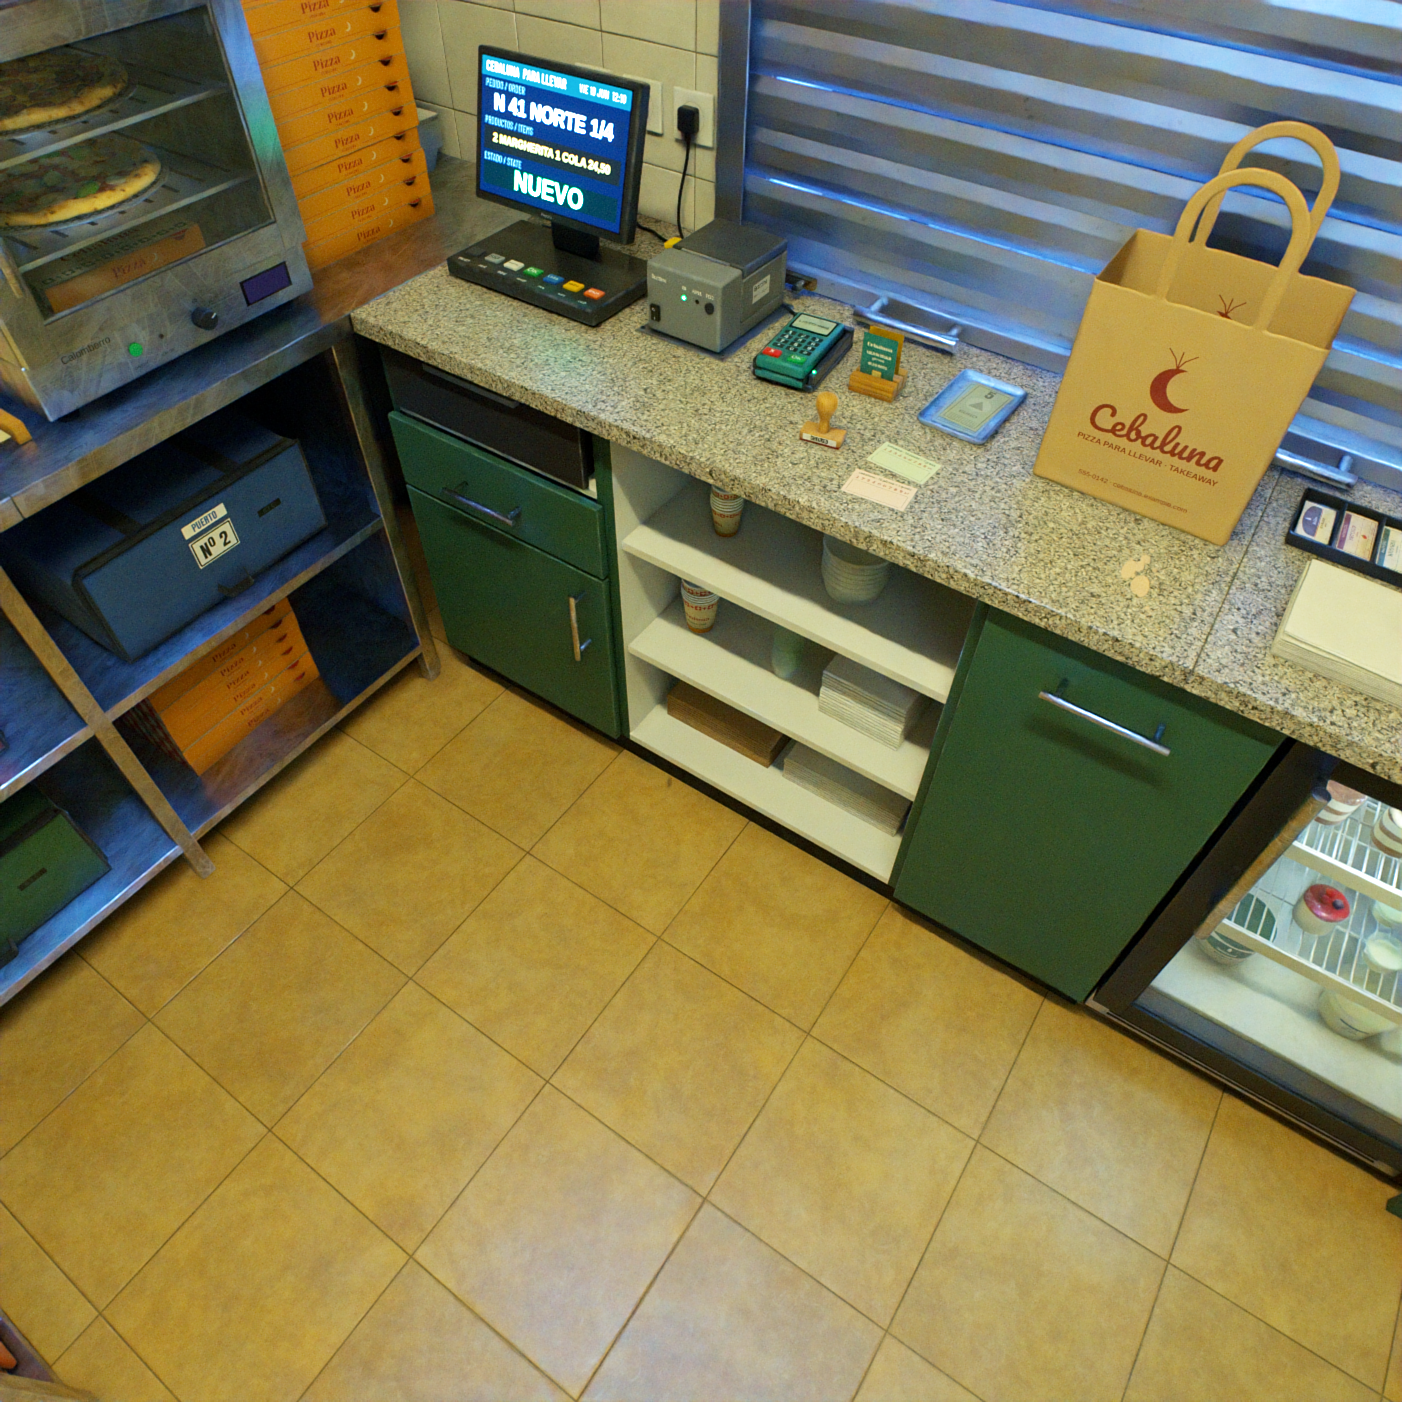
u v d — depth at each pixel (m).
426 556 2.008
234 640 1.860
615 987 1.789
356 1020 1.737
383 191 1.724
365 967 1.804
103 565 1.501
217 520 1.644
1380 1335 1.433
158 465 1.670
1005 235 1.428
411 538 2.610
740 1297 1.463
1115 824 1.348
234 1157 1.579
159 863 1.799
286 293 1.548
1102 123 1.267
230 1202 1.534
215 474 1.652
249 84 1.325
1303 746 1.104
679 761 1.988
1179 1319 1.449
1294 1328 1.440
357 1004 1.757
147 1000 1.751
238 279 1.467
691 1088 1.670
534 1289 1.465
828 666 1.667
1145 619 1.142
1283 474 1.340
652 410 1.410
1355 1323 1.444
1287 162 1.176
